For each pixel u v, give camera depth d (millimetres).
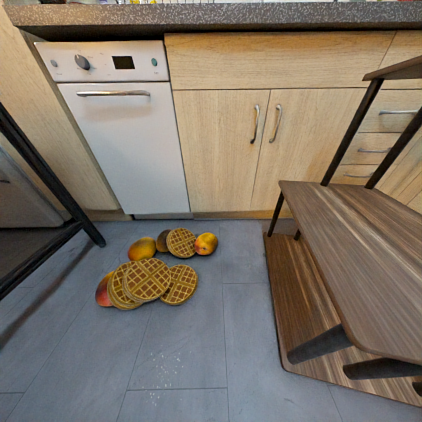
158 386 392
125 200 828
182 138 629
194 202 845
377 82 391
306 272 642
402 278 260
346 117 589
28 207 808
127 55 468
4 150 677
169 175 736
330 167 548
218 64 488
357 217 412
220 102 552
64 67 483
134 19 404
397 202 479
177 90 543
